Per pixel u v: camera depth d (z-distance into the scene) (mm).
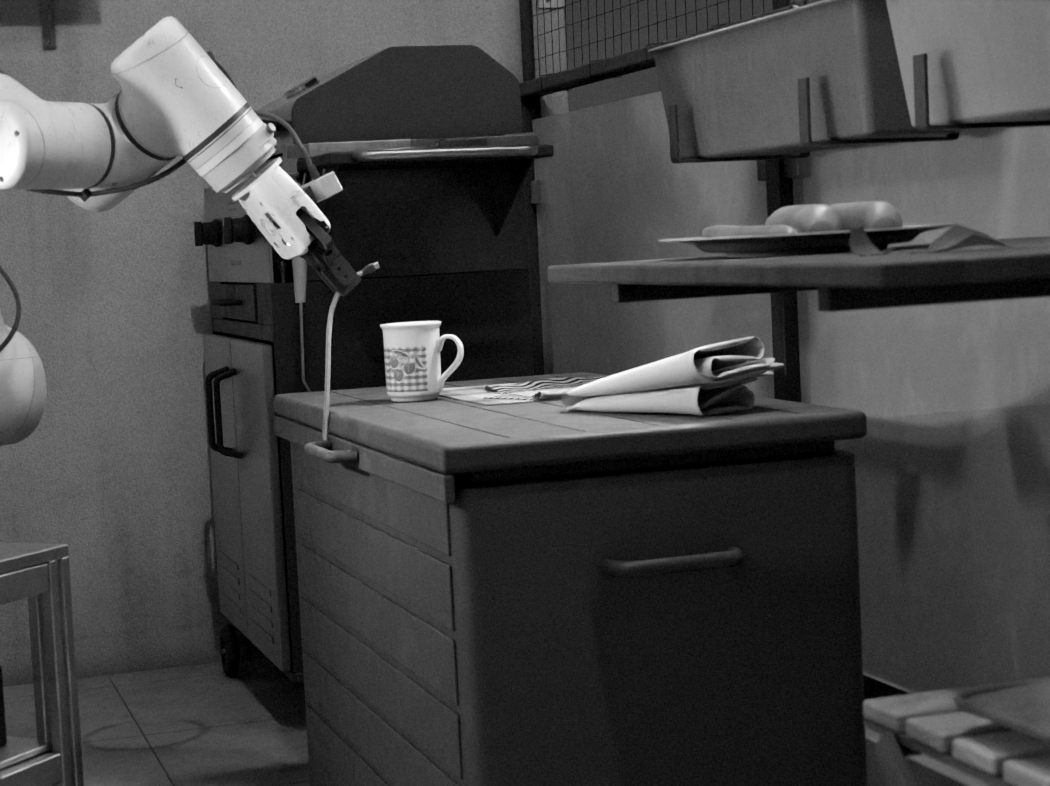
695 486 2035
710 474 2039
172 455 3688
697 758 2053
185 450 3695
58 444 3623
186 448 3695
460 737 2010
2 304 3579
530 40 3812
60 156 2268
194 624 3718
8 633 3615
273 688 3494
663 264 1646
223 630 3591
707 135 2565
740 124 2465
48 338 3607
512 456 1964
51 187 2304
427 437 2031
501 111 3178
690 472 2032
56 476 3625
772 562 2067
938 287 1411
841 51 2185
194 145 2321
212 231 3468
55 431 3620
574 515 1996
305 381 2973
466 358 3184
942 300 1413
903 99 2171
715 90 2515
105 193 2375
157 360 3670
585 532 2001
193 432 3697
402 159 2852
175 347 3678
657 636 2031
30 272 3591
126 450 3661
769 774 2079
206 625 3725
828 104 2237
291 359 3097
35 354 2640
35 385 2624
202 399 3699
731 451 2067
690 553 2038
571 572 1999
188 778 2922
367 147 3036
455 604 1994
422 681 2141
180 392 3686
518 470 1997
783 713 2080
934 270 1284
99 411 3642
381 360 3141
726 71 2474
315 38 3726
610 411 2202
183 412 3690
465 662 1982
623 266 1708
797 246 1728
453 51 3149
